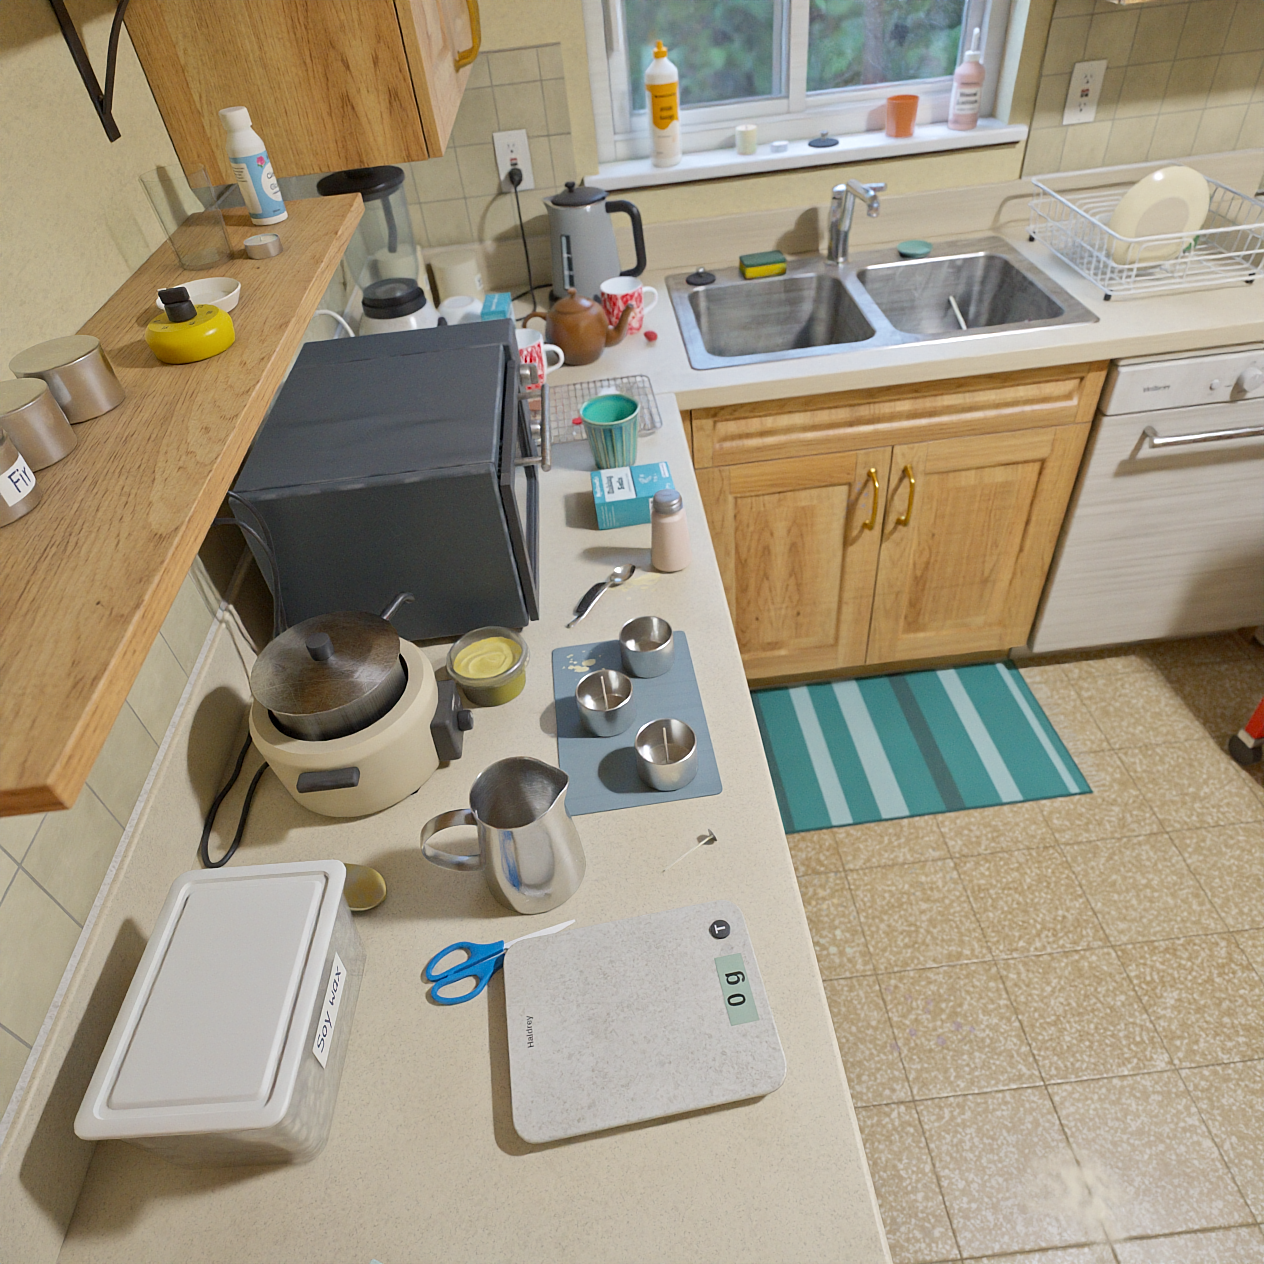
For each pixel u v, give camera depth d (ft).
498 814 2.789
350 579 3.383
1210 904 5.643
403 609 3.504
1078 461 5.844
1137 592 6.600
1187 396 5.478
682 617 3.666
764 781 2.999
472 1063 2.383
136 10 3.277
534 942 2.567
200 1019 2.115
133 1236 2.147
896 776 6.588
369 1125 2.288
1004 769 6.547
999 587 6.569
